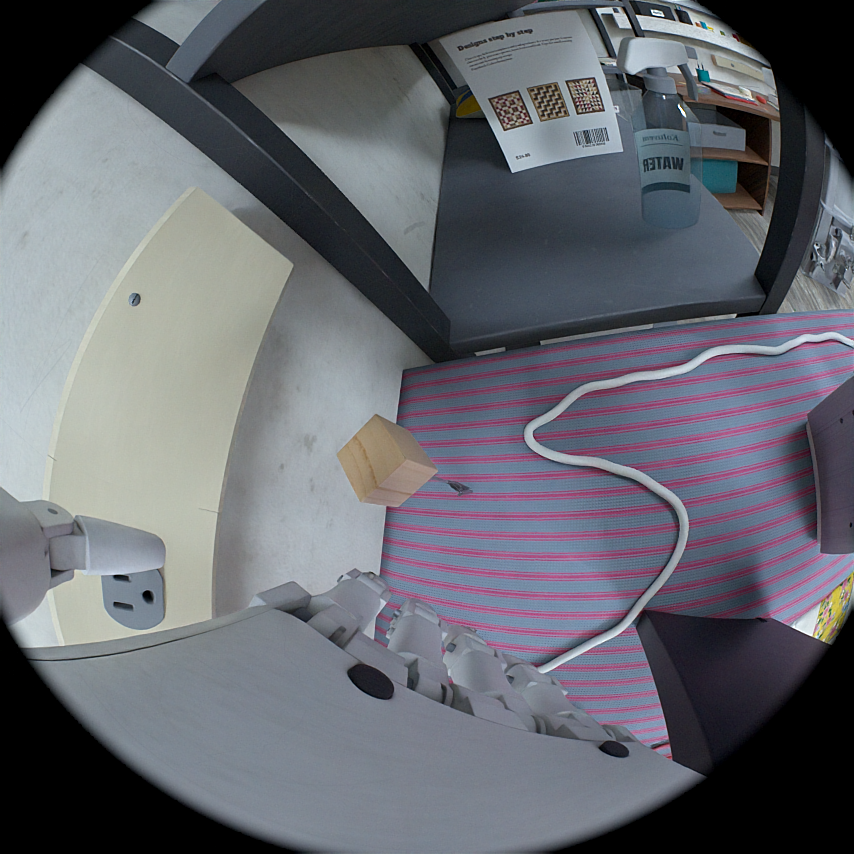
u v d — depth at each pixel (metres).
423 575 0.215
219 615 0.110
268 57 0.109
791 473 0.089
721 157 0.569
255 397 0.166
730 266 0.184
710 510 0.127
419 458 0.135
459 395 0.266
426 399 0.282
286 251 0.194
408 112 0.446
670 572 0.123
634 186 0.283
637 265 0.250
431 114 0.590
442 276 0.388
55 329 0.056
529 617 0.163
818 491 0.061
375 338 0.283
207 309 0.107
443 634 0.066
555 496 0.192
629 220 0.272
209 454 0.102
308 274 0.213
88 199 0.056
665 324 0.536
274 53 0.108
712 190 0.844
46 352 0.052
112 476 0.063
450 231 0.424
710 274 0.198
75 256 0.060
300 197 0.166
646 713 0.074
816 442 0.070
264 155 0.130
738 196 0.749
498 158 0.462
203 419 0.102
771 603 0.059
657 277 0.233
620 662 0.113
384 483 0.124
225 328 0.115
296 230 0.194
